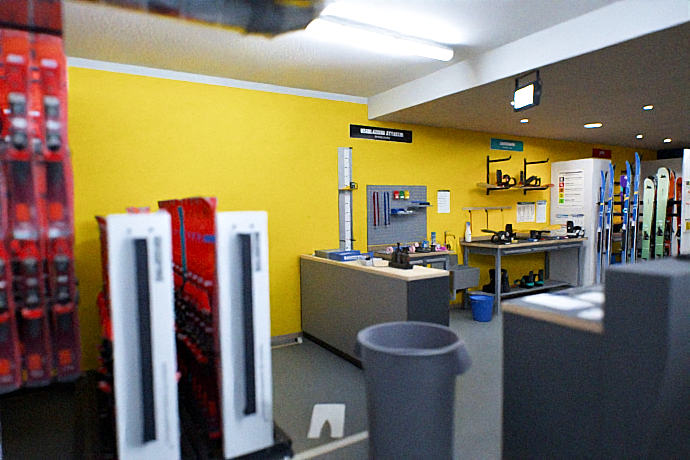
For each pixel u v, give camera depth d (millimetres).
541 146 6680
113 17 2793
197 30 3018
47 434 2722
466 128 5710
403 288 3156
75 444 2394
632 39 2658
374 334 2512
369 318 3548
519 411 2237
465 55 3611
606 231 6184
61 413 3000
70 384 3351
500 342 4383
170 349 2062
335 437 2634
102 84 3631
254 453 2304
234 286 2209
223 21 1734
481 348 4210
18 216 1862
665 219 5611
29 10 1854
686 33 2576
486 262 6157
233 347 2220
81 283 3617
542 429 2128
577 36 2905
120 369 1955
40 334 2032
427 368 2085
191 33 3068
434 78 4063
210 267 2450
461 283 5338
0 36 1801
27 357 2013
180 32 3048
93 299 3667
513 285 6161
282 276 4550
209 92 4082
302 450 2500
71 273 2097
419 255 4853
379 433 2209
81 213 3595
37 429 2786
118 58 3554
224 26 1768
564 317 2000
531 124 5491
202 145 4071
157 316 2026
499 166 6207
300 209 4622
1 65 2306
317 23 2804
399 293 3198
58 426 2821
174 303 3300
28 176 1869
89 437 2678
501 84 3620
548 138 6716
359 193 4999
